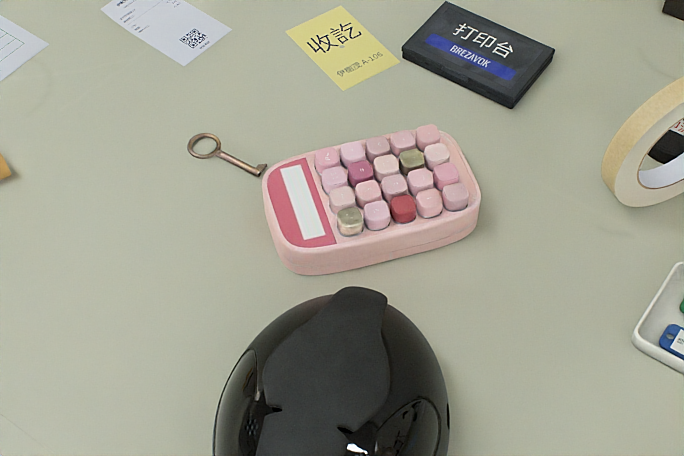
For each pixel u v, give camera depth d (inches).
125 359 26.76
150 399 26.06
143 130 31.58
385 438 22.26
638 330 26.77
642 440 25.33
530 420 25.66
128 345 27.01
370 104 32.20
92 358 26.78
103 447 25.28
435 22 33.63
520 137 31.34
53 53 33.64
